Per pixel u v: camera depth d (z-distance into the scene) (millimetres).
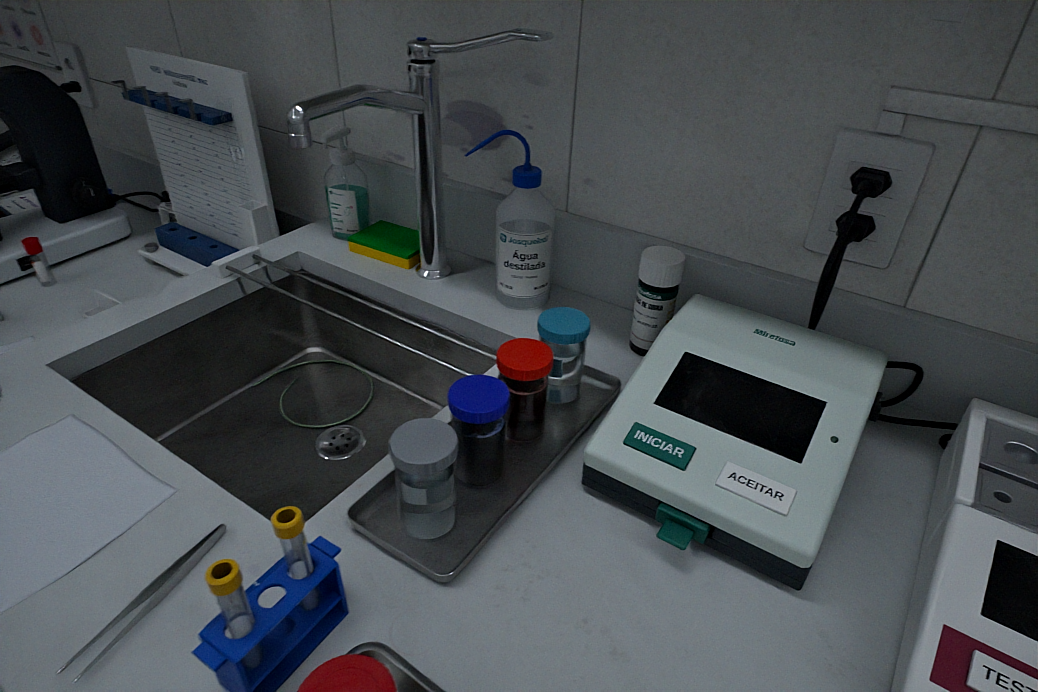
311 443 860
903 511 568
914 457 625
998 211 582
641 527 546
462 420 526
